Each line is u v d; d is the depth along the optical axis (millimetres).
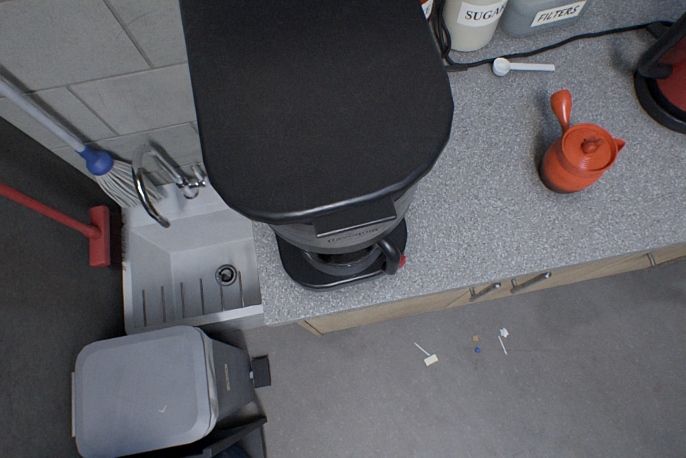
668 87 627
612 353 1433
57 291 981
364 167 277
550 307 1484
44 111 913
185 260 1549
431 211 634
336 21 312
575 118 670
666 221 617
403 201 334
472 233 622
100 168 1032
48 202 1008
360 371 1447
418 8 313
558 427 1375
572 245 612
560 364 1430
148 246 1388
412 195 358
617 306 1477
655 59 584
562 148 559
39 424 851
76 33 743
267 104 294
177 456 1317
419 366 1445
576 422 1377
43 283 939
